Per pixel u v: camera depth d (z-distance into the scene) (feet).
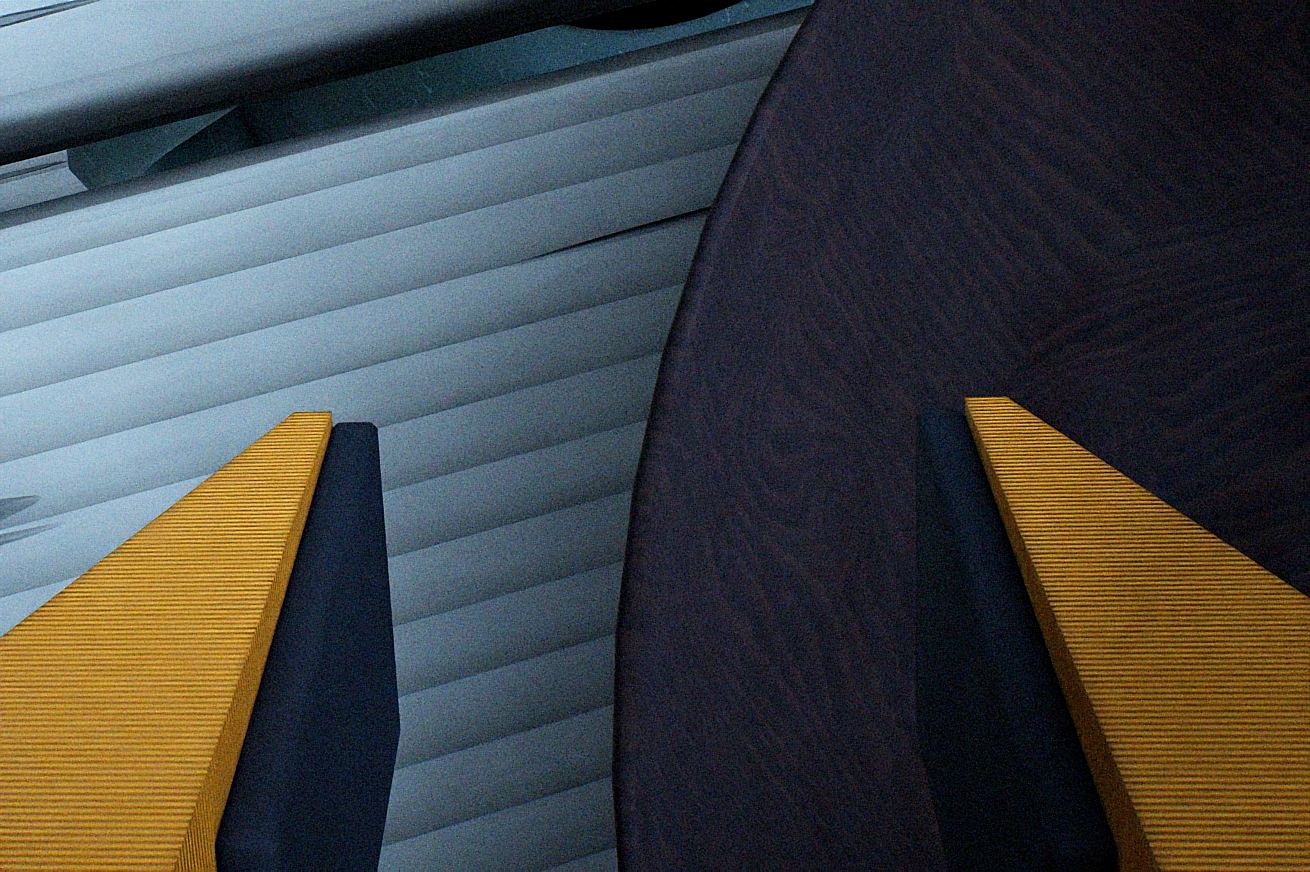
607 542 0.637
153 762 0.235
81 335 0.627
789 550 0.571
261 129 2.336
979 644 0.264
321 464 0.320
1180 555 0.264
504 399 0.640
